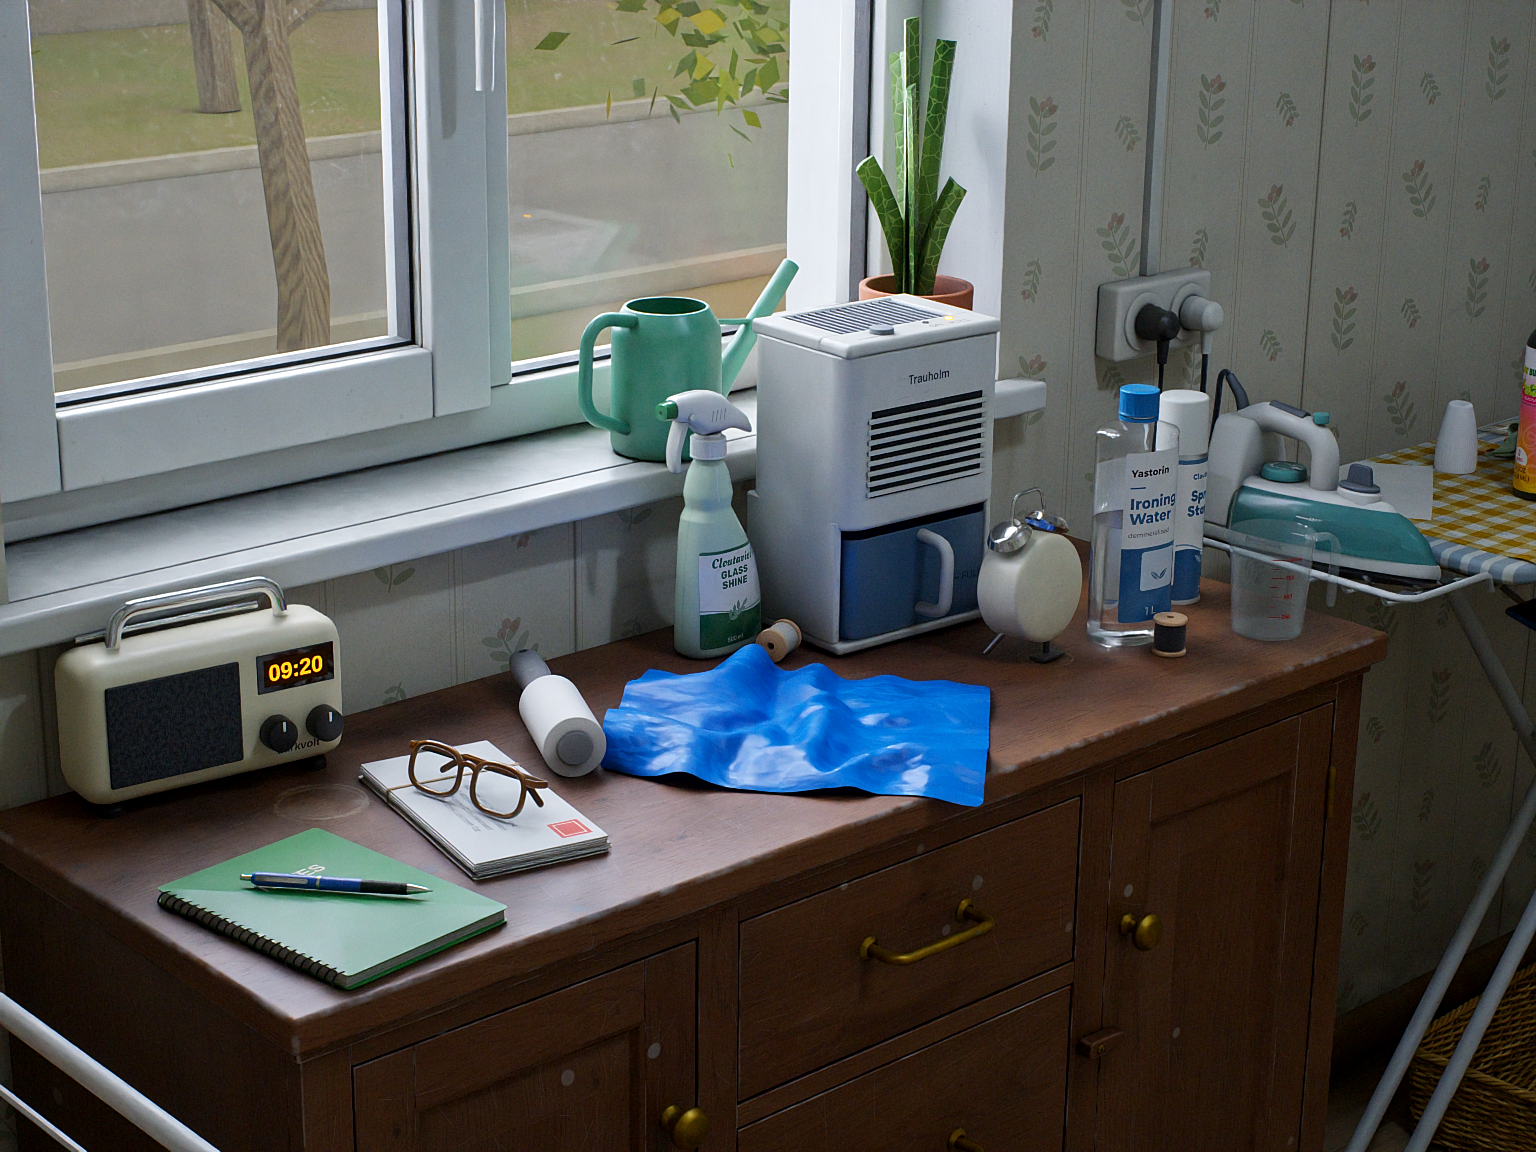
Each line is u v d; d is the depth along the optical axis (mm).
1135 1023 2491
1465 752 3617
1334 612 3338
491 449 2558
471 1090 1968
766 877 2093
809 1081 2208
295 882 1981
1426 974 3682
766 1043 2164
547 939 1957
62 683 2112
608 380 2641
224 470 2376
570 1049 2023
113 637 2119
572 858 2074
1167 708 2390
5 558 2233
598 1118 2062
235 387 2339
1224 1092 2617
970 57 2769
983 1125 2376
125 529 2310
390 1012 1875
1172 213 2954
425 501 2397
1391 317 3270
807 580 2507
